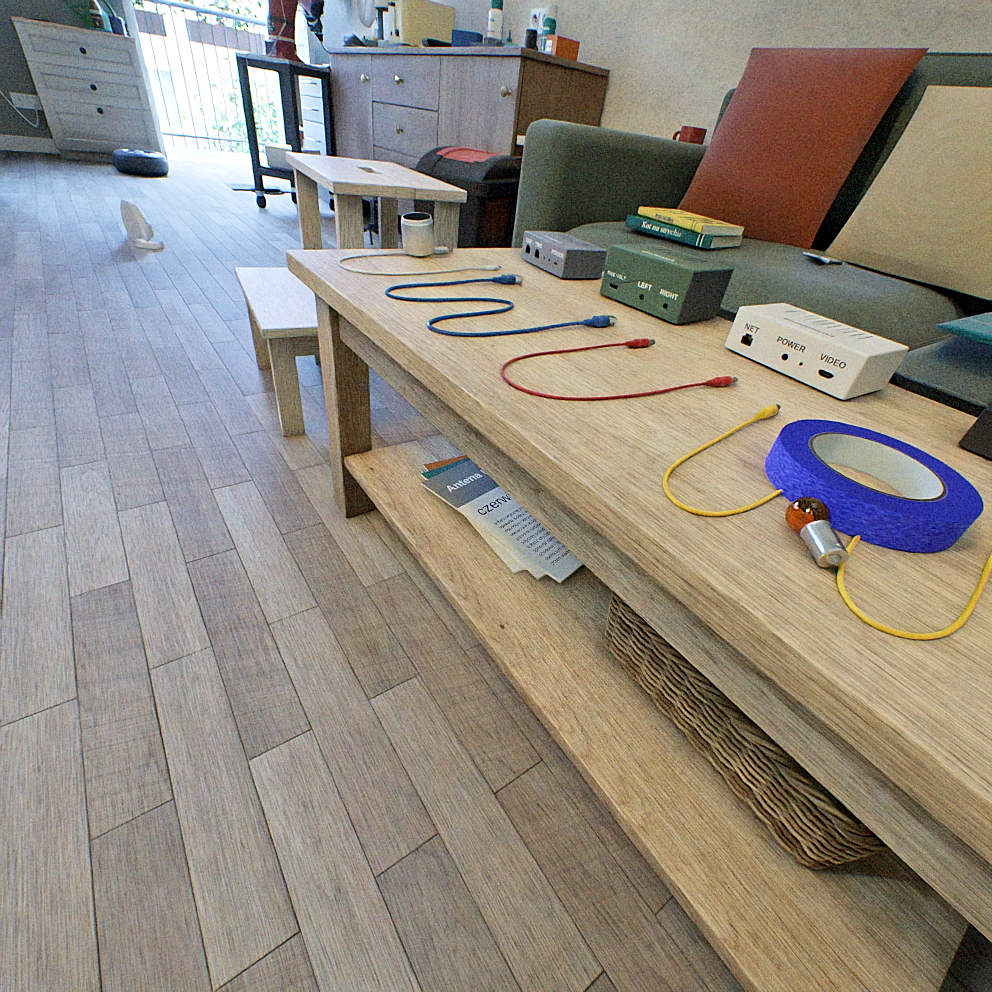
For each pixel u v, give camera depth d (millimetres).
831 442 362
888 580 272
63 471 899
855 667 221
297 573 776
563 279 731
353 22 3308
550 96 1845
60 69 3309
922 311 930
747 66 1236
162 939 433
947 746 196
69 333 1346
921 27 1234
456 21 2532
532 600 617
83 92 3426
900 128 1091
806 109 1108
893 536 291
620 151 1239
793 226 1161
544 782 575
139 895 454
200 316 1552
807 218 1142
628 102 1907
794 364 501
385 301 547
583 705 513
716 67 1628
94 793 512
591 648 571
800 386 497
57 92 3356
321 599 742
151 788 521
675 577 273
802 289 869
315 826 513
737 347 547
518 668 538
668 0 1690
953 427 462
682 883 400
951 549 304
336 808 528
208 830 499
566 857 518
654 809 442
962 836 192
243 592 735
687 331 599
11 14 3281
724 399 446
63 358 1231
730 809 450
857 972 369
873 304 855
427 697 639
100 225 2260
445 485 763
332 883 477
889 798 249
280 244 2385
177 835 492
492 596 615
